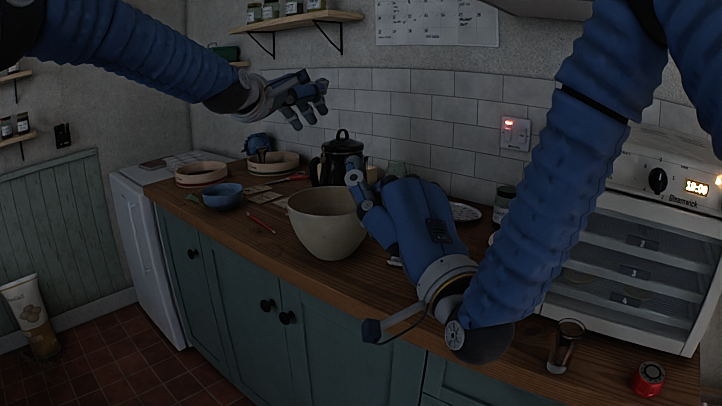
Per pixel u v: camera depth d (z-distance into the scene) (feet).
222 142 6.565
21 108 4.549
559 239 1.023
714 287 1.114
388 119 4.126
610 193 1.480
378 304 2.172
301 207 2.866
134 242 5.460
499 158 3.393
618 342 1.584
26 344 4.958
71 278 5.773
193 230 3.862
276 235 3.074
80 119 5.505
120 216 5.770
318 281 2.423
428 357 2.114
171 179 4.634
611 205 1.485
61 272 5.596
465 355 1.287
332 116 4.655
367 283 2.391
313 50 4.614
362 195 1.895
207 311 4.250
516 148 3.221
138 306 6.783
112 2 1.023
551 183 0.999
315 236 2.480
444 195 1.882
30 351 4.833
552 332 1.782
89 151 5.711
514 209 1.126
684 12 0.491
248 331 3.675
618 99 0.804
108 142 6.030
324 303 2.637
